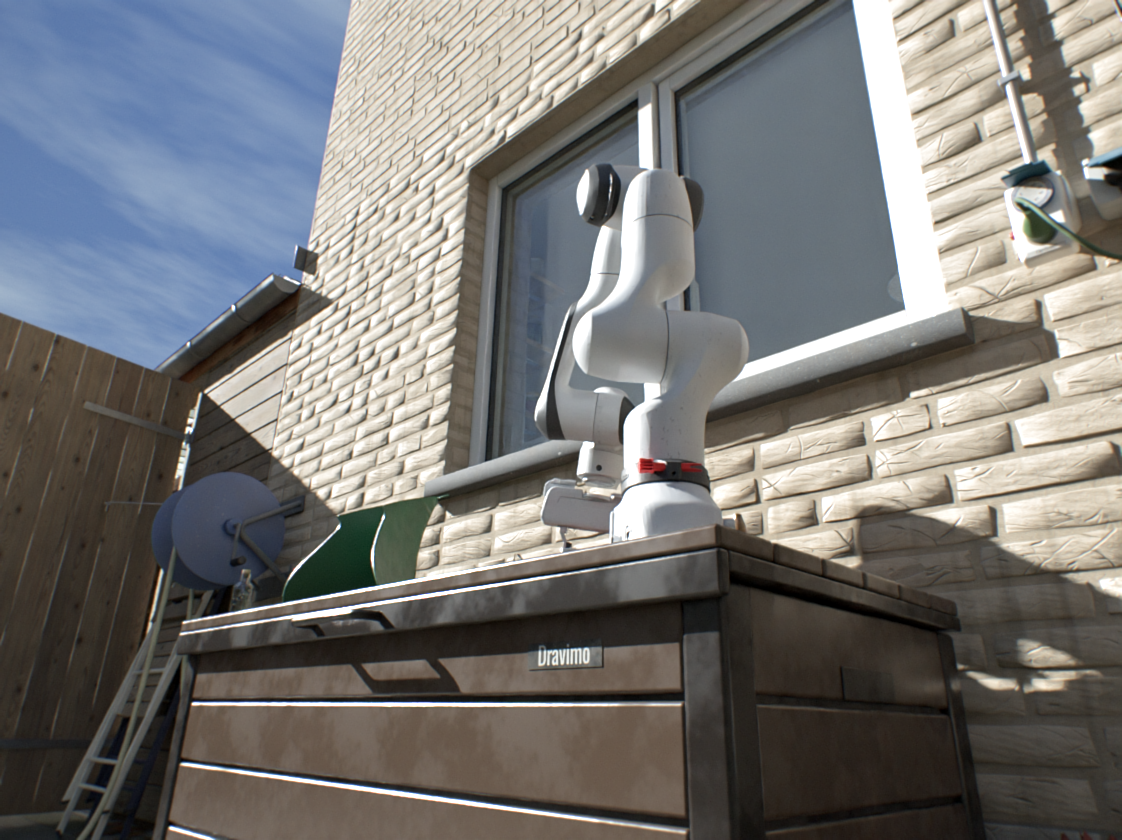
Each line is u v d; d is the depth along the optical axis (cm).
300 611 119.4
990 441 118.0
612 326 107.4
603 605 76.1
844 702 82.3
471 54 287.7
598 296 136.7
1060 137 124.1
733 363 108.7
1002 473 115.6
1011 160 128.8
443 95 294.3
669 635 72.3
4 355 330.7
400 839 91.0
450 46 302.8
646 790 69.2
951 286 129.8
